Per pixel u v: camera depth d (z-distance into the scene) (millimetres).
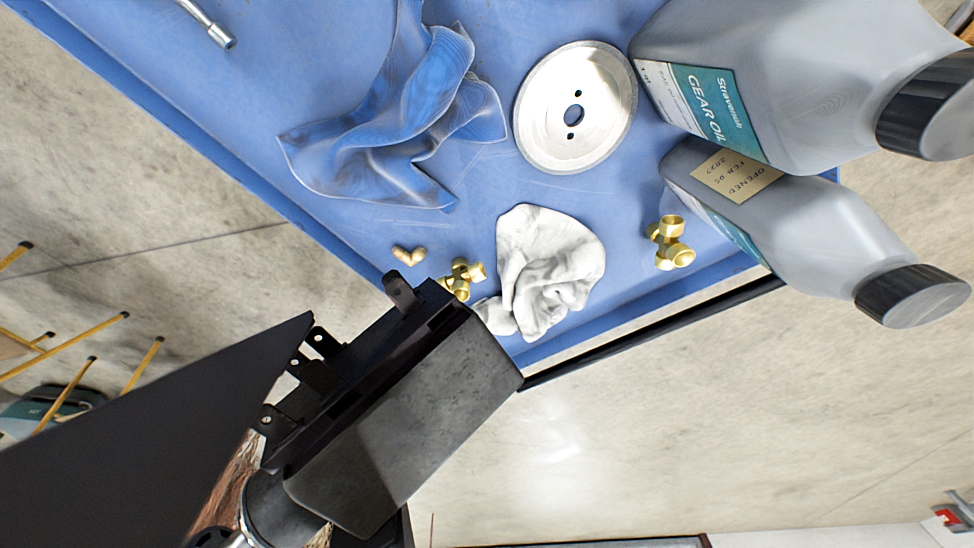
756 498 3710
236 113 320
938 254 1491
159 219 1352
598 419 2485
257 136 334
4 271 1525
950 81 116
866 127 144
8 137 1140
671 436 2679
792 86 155
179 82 303
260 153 345
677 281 459
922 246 1462
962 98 115
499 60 293
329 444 70
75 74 1020
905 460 3028
